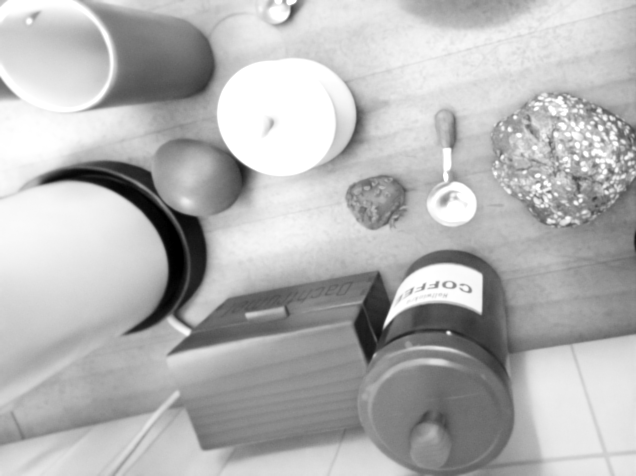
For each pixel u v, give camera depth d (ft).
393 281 1.169
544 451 0.861
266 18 1.039
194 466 1.075
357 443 1.000
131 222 1.051
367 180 1.065
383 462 0.932
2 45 0.832
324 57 1.072
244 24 1.079
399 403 0.741
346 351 0.942
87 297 0.915
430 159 1.092
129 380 1.329
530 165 0.965
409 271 1.098
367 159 1.111
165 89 0.967
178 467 1.088
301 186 1.146
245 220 1.184
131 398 1.340
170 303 1.191
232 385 0.991
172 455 1.134
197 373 0.995
